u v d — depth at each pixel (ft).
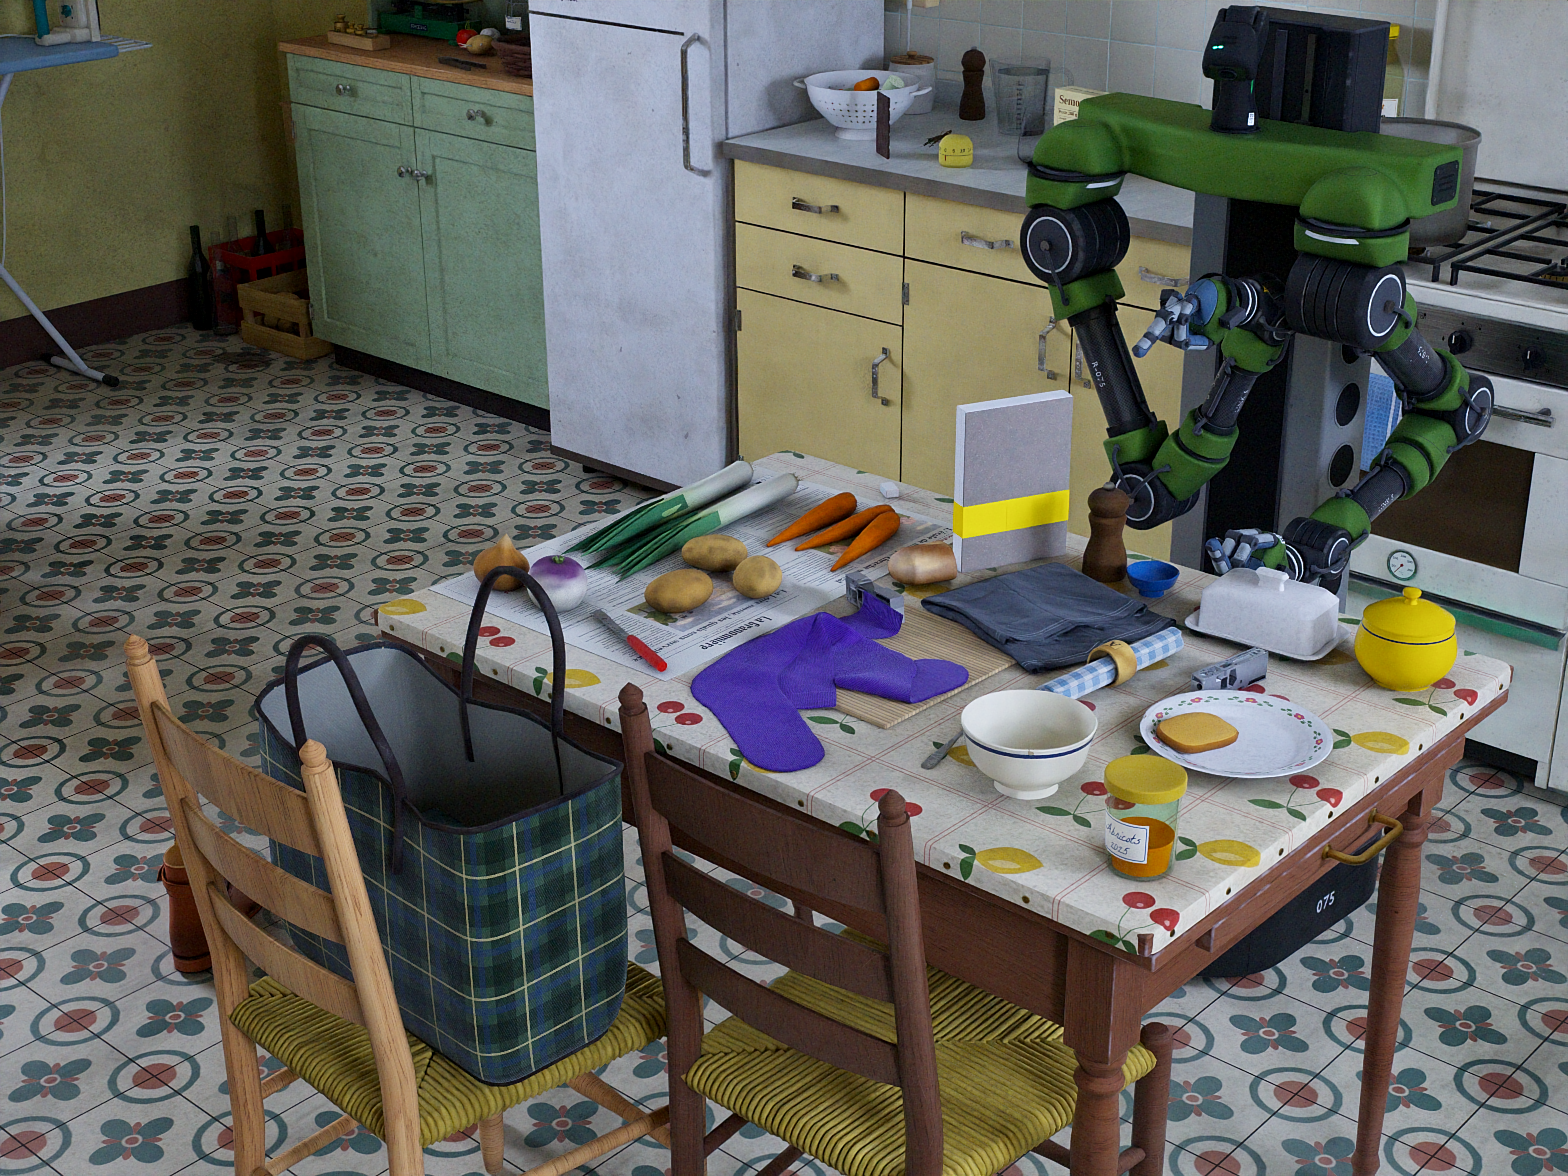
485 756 7.876
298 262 21.394
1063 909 6.527
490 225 17.268
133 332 20.468
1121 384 10.136
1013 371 13.567
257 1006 7.769
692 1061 7.440
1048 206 9.986
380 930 7.369
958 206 13.464
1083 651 8.096
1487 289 11.430
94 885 11.363
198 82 20.287
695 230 15.013
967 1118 7.171
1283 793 7.122
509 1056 7.224
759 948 6.768
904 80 14.732
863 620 8.344
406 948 7.276
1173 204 12.786
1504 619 11.756
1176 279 12.432
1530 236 11.946
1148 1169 7.706
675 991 7.304
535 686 7.971
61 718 13.142
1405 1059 9.893
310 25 20.365
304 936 7.862
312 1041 7.582
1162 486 10.048
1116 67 14.625
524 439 17.708
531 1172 7.576
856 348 14.394
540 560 8.481
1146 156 9.789
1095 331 10.128
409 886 7.168
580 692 7.844
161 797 12.230
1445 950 10.714
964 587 8.580
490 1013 7.111
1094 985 6.686
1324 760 7.330
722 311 15.160
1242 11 9.316
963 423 8.590
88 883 11.382
